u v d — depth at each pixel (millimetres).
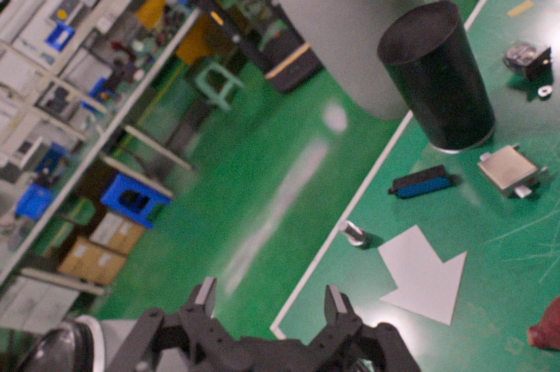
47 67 4929
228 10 3746
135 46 2857
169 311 2124
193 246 2328
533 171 386
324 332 157
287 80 2388
